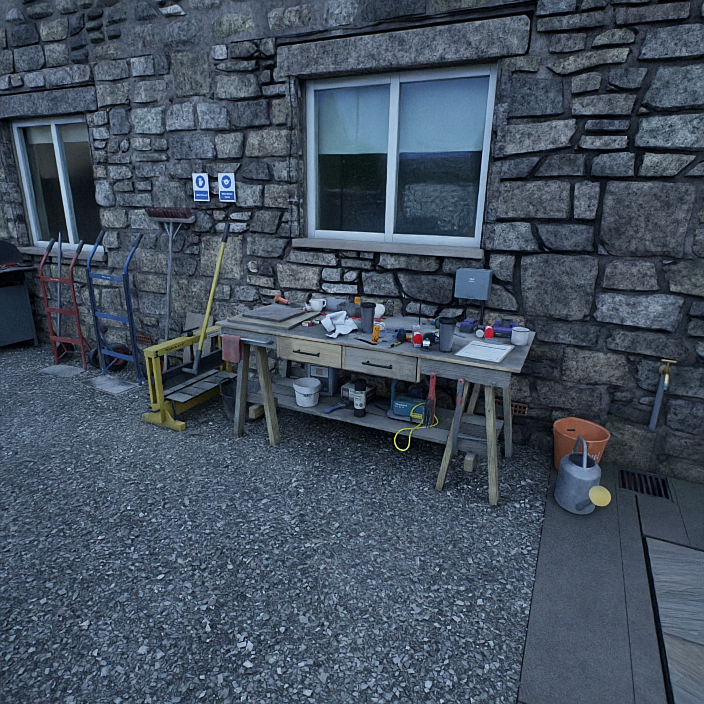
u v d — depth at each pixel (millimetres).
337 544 2252
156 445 3108
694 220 2492
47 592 1951
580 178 2671
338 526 2372
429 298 3204
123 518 2396
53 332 4425
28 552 2166
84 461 2910
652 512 2520
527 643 1764
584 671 1662
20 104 4353
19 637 1755
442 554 2197
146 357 3188
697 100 2341
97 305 4666
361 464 2929
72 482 2694
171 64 3575
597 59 2460
